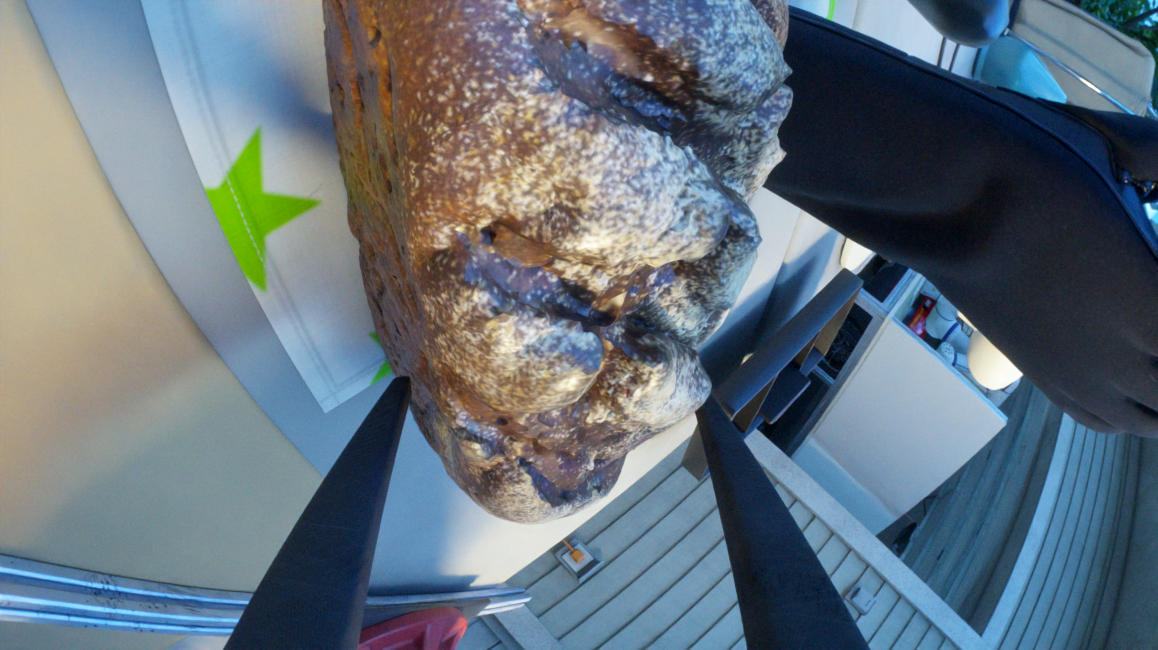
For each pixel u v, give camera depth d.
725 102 0.066
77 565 0.128
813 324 0.459
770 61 0.063
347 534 0.086
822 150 0.185
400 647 0.316
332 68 0.093
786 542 0.093
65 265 0.088
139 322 0.115
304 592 0.074
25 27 0.051
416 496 0.282
